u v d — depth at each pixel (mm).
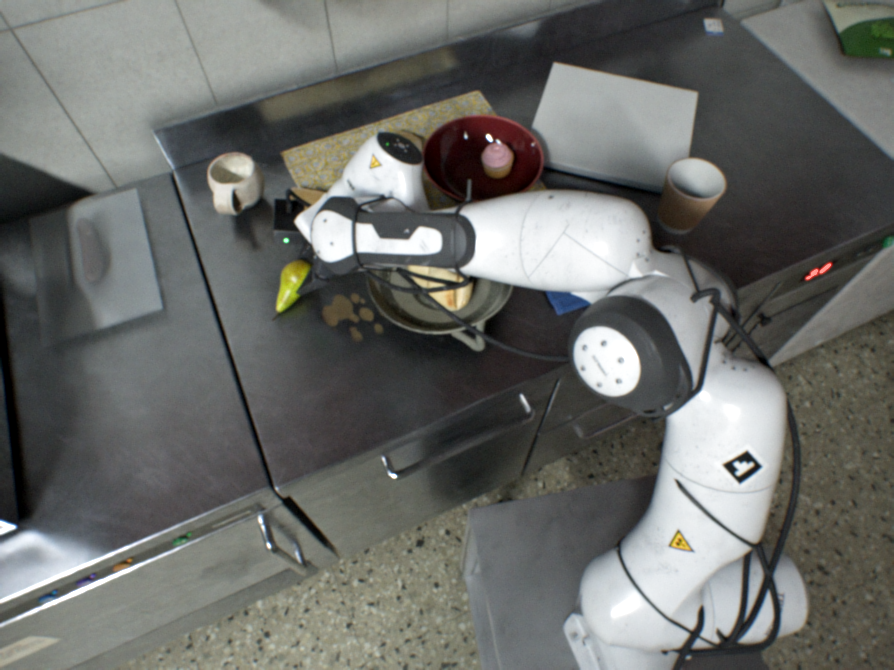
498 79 1352
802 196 1185
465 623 1605
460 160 1205
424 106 1307
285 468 914
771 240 1130
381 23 1191
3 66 963
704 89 1338
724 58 1391
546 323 1040
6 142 1063
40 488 897
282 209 913
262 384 982
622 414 1539
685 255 616
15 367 996
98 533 866
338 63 1222
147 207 1166
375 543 1523
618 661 869
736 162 1229
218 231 1137
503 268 657
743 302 1193
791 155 1239
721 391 544
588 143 1221
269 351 1012
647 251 597
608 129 1243
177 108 1152
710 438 553
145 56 1048
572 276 609
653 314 530
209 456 923
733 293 618
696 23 1456
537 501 1076
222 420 951
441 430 1035
